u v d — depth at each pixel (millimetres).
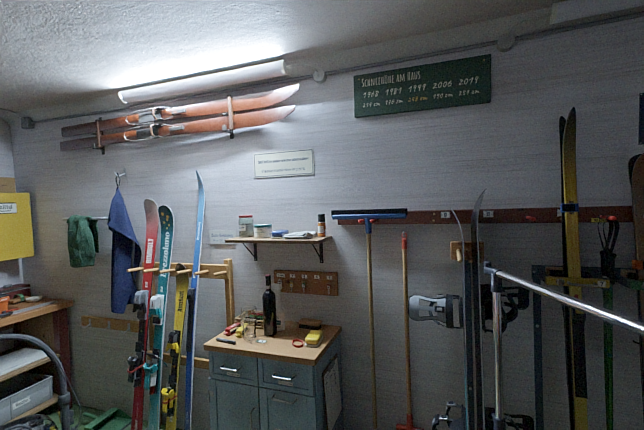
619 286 1471
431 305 1532
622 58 1425
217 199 2172
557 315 1556
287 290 2013
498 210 1586
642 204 1365
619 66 1429
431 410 1777
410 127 1730
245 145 2076
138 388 2217
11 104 2491
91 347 2659
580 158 1491
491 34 1565
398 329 1812
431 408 1777
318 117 1900
